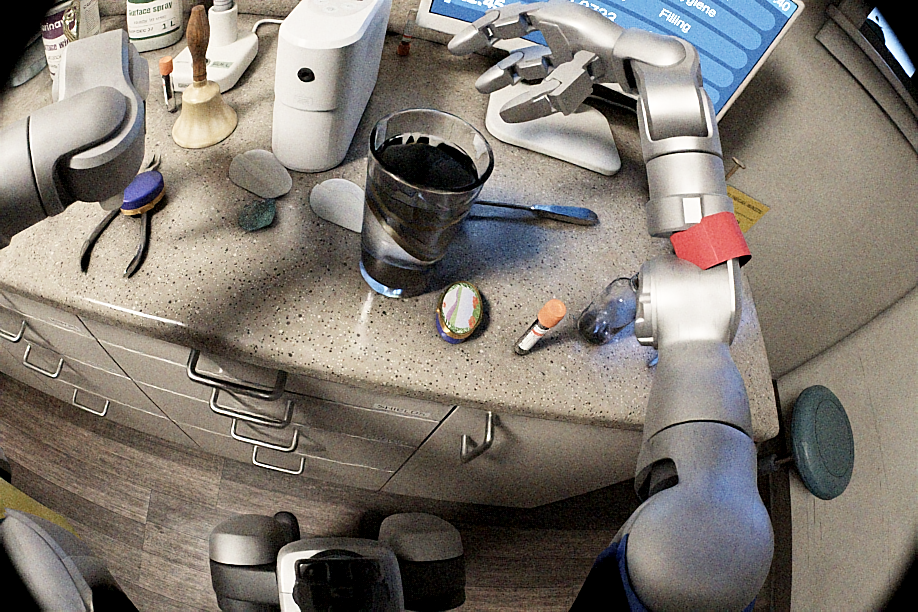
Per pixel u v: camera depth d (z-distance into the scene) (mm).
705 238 260
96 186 169
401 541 510
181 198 392
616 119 677
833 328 1279
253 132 456
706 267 261
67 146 140
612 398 424
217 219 394
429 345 397
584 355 438
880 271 972
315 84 355
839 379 1320
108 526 868
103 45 151
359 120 494
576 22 312
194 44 336
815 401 1034
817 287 1095
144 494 954
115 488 927
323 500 1117
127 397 657
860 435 1152
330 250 413
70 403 886
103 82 157
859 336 1253
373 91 541
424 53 618
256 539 452
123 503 917
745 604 127
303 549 410
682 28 437
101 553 821
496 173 524
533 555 1194
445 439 590
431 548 499
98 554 815
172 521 951
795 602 1159
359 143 488
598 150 588
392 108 533
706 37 438
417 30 621
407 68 586
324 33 326
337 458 778
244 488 1064
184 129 412
